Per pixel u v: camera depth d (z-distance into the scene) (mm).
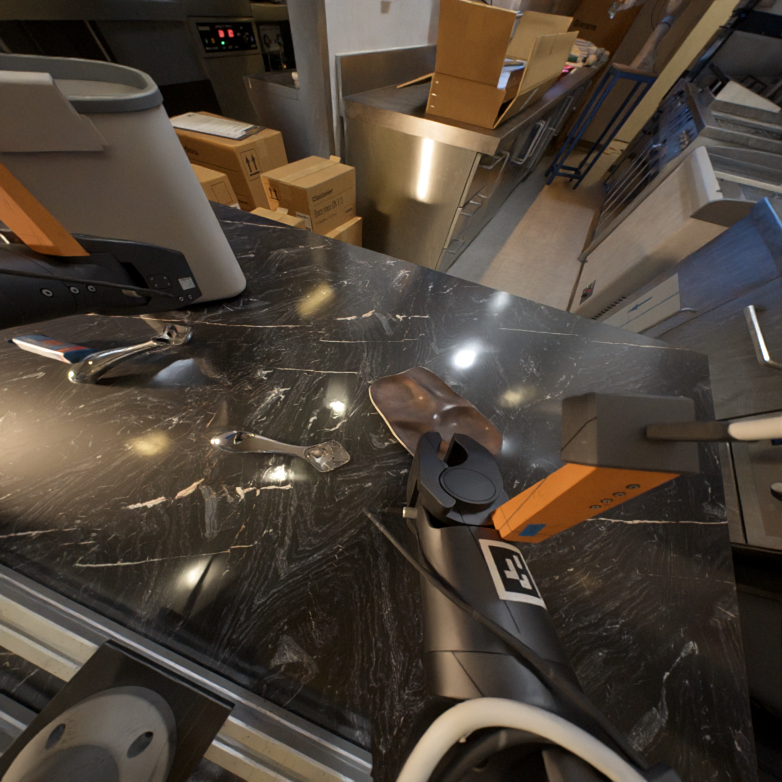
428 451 209
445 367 424
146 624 234
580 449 85
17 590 228
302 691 223
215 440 297
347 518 295
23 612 209
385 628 249
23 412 319
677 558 309
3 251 171
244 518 285
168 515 279
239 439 291
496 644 96
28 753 164
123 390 347
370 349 427
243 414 347
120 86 268
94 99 205
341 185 995
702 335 778
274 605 250
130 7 1426
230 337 411
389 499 310
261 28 1984
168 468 303
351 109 953
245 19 1840
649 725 234
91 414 326
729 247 887
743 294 739
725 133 1376
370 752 209
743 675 259
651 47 2126
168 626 235
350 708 220
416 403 372
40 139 212
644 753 224
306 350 413
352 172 1003
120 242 224
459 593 116
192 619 239
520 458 355
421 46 1139
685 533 325
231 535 275
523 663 90
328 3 744
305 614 249
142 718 177
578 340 491
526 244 2267
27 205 165
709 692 249
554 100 1358
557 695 84
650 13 2907
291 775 185
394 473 327
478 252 2119
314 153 1062
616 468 80
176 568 256
